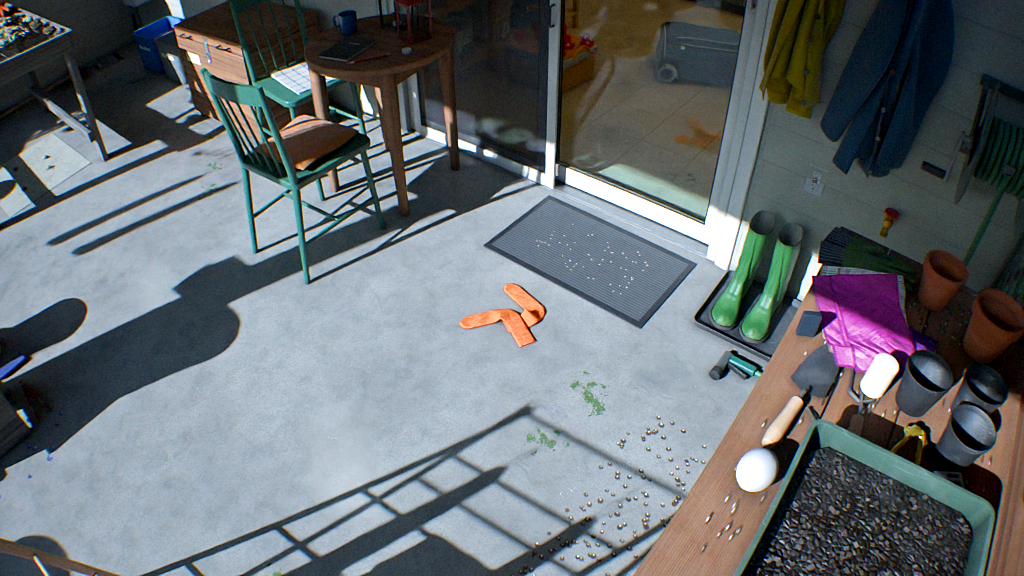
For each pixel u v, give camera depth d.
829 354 1.159
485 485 1.952
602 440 2.068
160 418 2.095
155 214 2.966
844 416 1.058
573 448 2.048
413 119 3.416
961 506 0.832
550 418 2.132
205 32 3.103
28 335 2.362
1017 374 1.103
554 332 2.407
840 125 1.860
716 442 2.052
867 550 0.812
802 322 1.174
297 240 2.796
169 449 2.004
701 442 2.054
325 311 2.484
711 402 2.169
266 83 2.964
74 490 1.849
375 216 2.912
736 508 0.942
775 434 1.007
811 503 0.876
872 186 2.036
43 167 3.378
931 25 1.540
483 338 2.386
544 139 2.907
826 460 0.929
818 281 1.303
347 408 2.155
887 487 0.884
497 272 2.641
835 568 0.795
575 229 2.830
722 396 2.186
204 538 1.777
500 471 1.988
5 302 2.511
